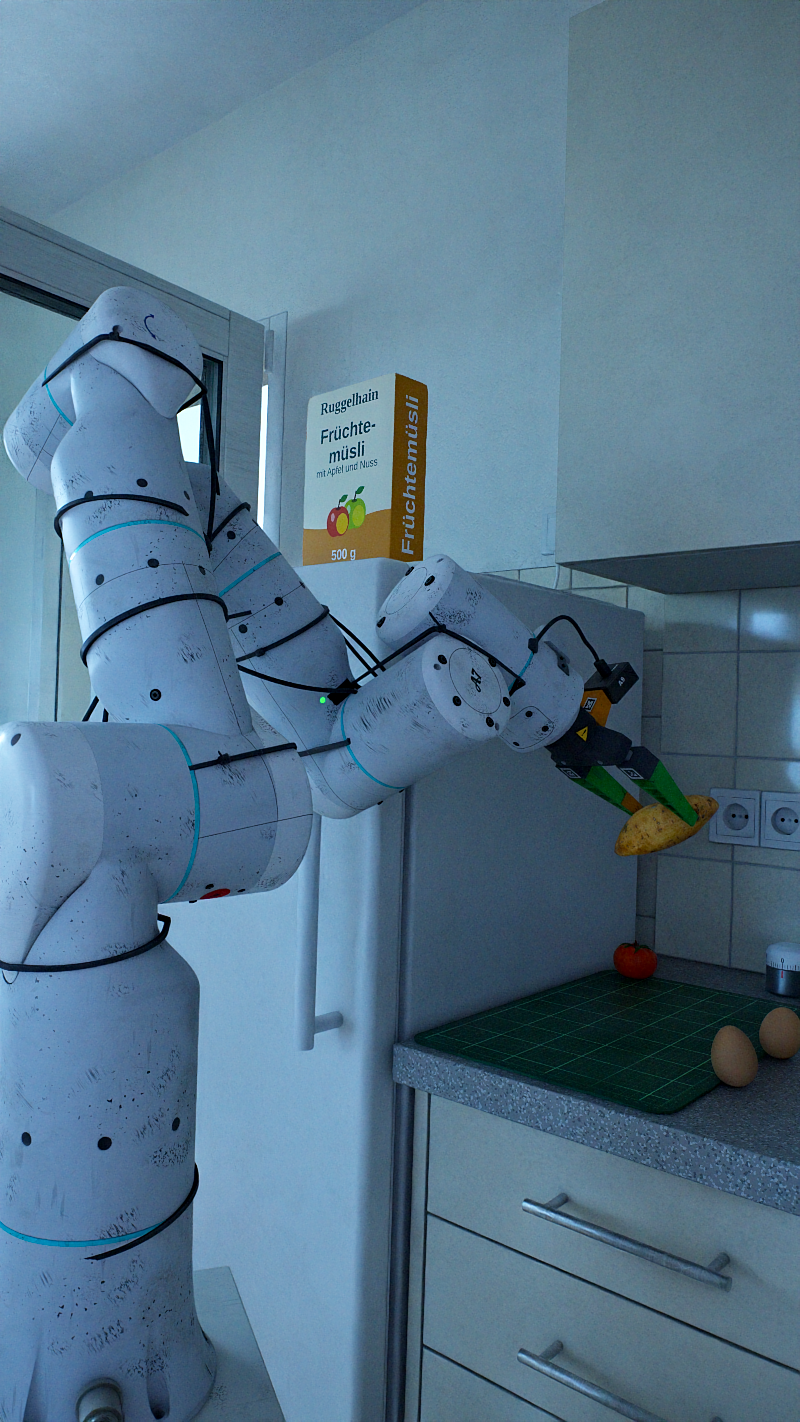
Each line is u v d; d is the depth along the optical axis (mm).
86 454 737
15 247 1653
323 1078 1080
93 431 742
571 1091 930
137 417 757
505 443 1738
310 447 1276
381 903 1053
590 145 1264
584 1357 940
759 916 1417
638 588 1565
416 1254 1075
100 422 746
